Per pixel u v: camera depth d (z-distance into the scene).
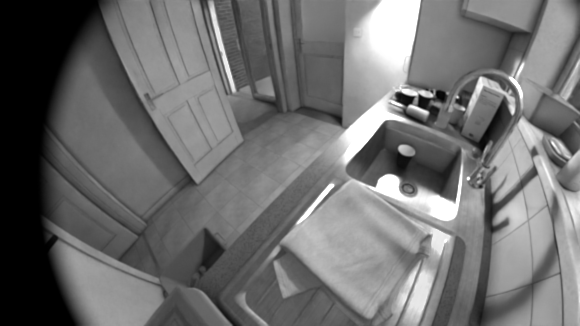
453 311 0.287
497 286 0.280
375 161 0.842
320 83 2.334
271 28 1.724
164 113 1.099
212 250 1.180
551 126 0.345
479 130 0.664
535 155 0.292
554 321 0.114
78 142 0.587
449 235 0.415
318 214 0.446
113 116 0.796
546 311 0.136
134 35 0.621
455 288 0.321
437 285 0.334
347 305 0.298
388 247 0.380
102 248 0.825
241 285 0.324
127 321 0.355
